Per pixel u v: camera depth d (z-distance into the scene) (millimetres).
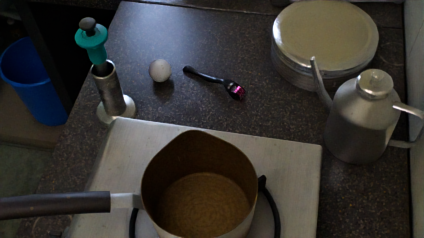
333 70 835
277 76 915
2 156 1816
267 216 645
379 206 754
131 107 877
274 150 706
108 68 790
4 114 1855
